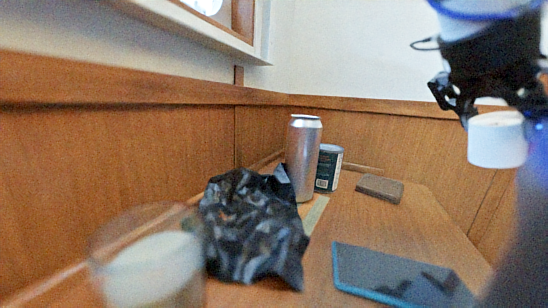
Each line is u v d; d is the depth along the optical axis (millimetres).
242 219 258
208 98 321
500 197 492
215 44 294
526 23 170
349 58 567
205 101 316
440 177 541
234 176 360
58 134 174
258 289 198
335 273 215
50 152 172
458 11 182
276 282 207
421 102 510
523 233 72
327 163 395
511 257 74
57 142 175
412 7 480
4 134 148
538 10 168
